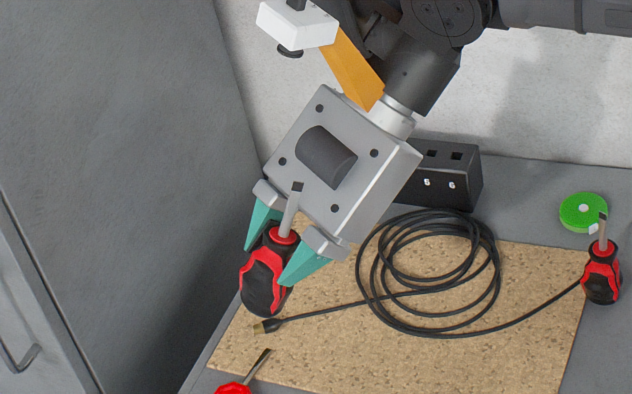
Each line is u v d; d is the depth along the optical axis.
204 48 1.204
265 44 1.235
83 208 1.021
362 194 0.711
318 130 0.743
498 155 1.173
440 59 0.716
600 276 0.924
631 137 1.075
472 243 1.046
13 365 0.984
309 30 0.636
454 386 0.916
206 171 1.223
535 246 1.029
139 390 1.122
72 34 0.993
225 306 1.281
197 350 1.228
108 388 1.070
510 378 0.906
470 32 0.662
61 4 0.976
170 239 1.162
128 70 1.076
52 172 0.976
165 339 1.164
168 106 1.145
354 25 0.719
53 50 0.969
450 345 0.956
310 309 1.038
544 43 1.059
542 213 1.069
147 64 1.105
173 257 1.170
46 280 0.976
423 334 0.971
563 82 1.076
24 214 0.943
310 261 0.731
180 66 1.162
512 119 1.135
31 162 0.949
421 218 1.101
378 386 0.939
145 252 1.120
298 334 1.015
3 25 0.908
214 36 1.222
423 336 0.970
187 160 1.185
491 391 0.901
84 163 1.019
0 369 1.100
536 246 1.029
